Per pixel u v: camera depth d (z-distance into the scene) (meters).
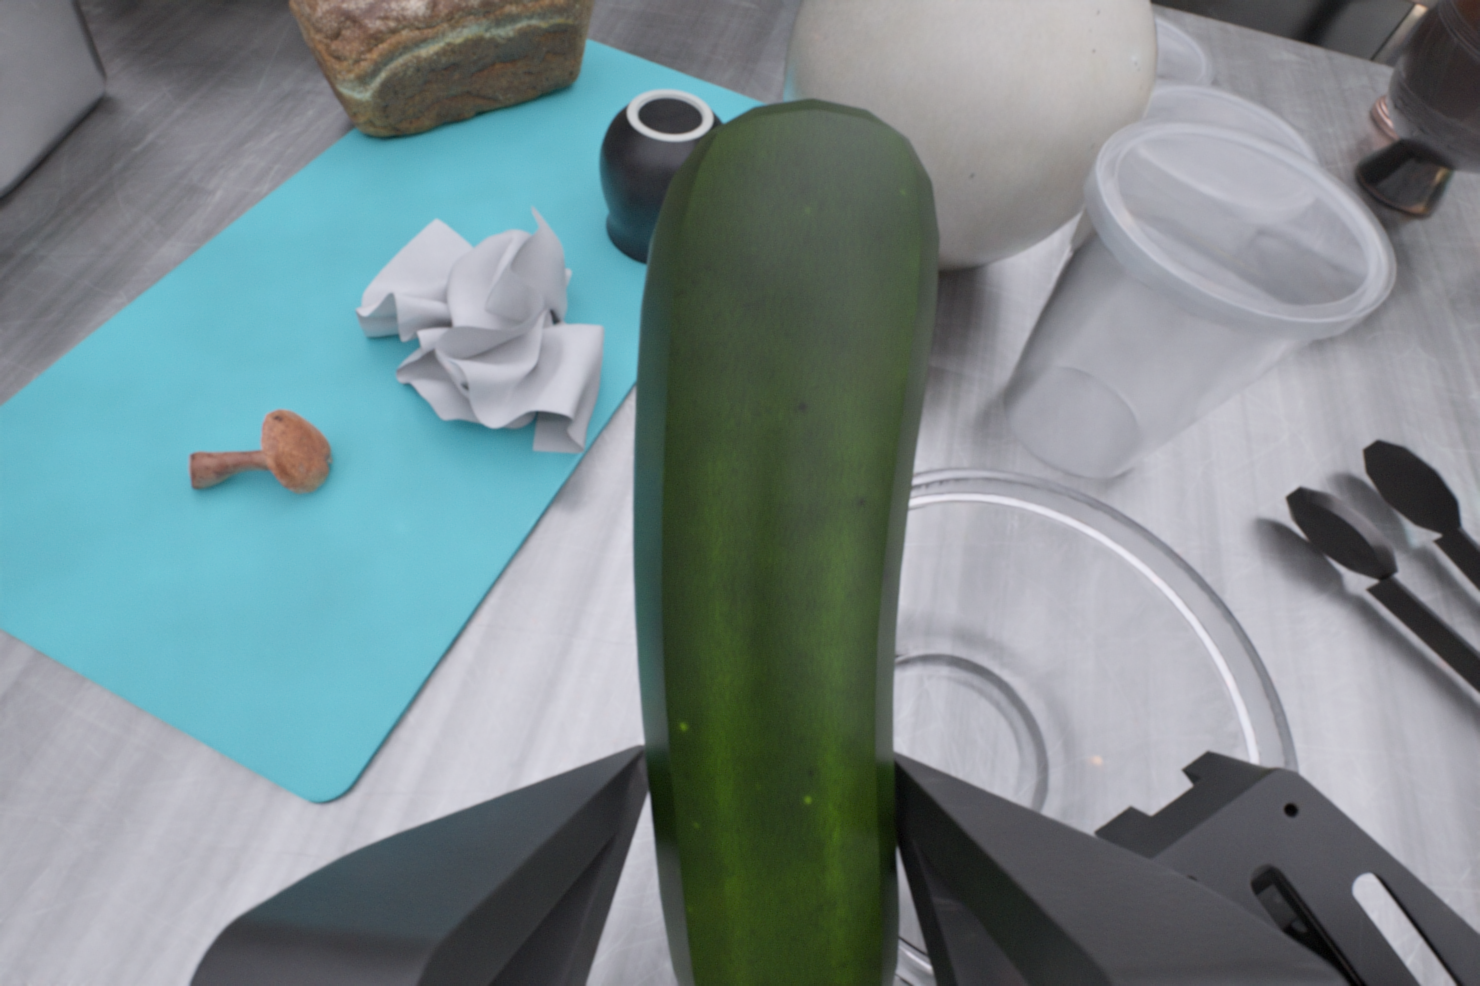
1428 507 0.398
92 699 0.295
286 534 0.334
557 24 0.463
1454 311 0.509
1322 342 0.477
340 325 0.395
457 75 0.454
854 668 0.113
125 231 0.418
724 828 0.111
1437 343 0.490
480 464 0.362
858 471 0.108
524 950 0.103
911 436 0.115
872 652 0.115
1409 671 0.365
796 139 0.100
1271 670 0.357
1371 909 0.307
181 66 0.495
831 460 0.106
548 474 0.364
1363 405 0.453
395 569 0.332
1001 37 0.318
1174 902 0.075
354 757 0.292
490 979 0.077
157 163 0.447
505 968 0.101
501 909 0.079
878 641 0.115
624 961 0.271
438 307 0.365
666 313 0.108
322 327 0.393
